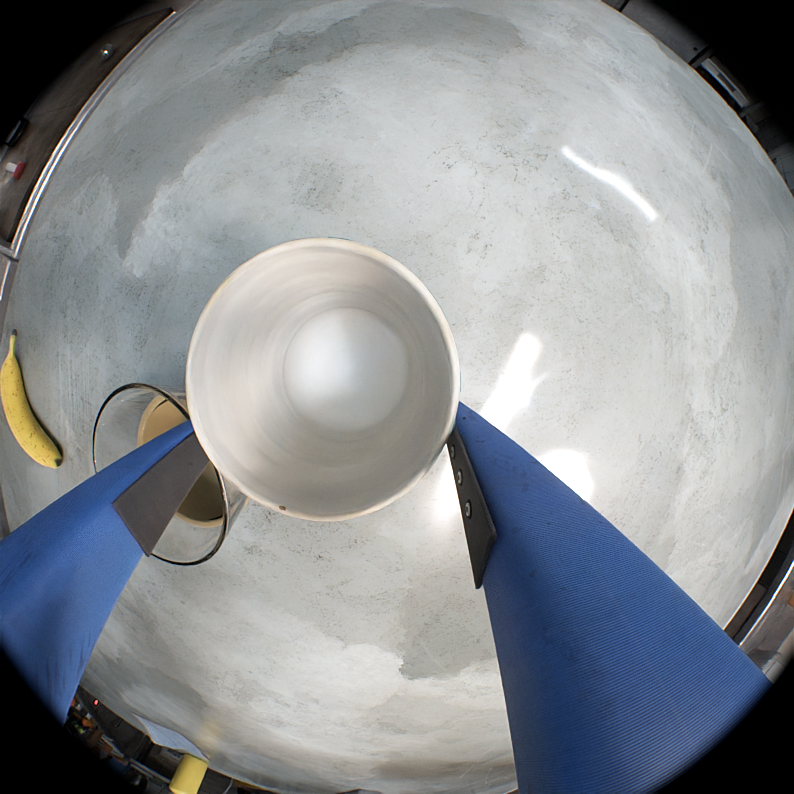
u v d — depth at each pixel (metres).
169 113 0.142
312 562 0.190
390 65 0.146
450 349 0.076
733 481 0.195
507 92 0.150
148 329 0.168
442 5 0.130
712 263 0.168
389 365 0.161
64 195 0.144
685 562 0.205
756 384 0.183
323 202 0.162
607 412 0.181
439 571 0.192
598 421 0.182
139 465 0.059
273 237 0.164
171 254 0.162
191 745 0.257
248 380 0.108
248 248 0.165
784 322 0.175
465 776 0.267
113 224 0.155
